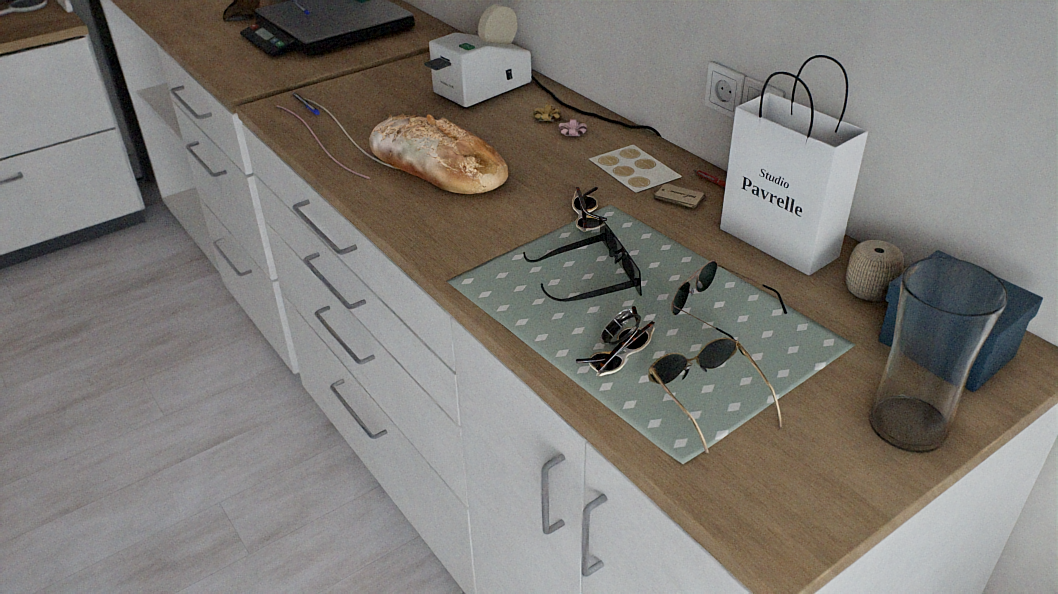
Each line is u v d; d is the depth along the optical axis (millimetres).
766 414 1151
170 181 3197
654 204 1566
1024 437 1180
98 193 3041
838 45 1357
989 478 1176
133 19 2419
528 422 1290
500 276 1404
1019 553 1435
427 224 1530
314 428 2408
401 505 2031
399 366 1673
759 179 1388
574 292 1366
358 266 1652
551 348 1264
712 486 1058
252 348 2680
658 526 1091
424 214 1556
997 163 1220
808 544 989
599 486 1181
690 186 1613
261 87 1998
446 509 1765
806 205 1336
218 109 2049
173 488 2251
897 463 1080
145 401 2506
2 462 2334
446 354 1454
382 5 2284
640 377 1211
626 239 1480
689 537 1042
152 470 2301
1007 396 1168
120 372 2606
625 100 1822
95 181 3016
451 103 1911
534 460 1323
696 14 1573
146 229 3223
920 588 1243
